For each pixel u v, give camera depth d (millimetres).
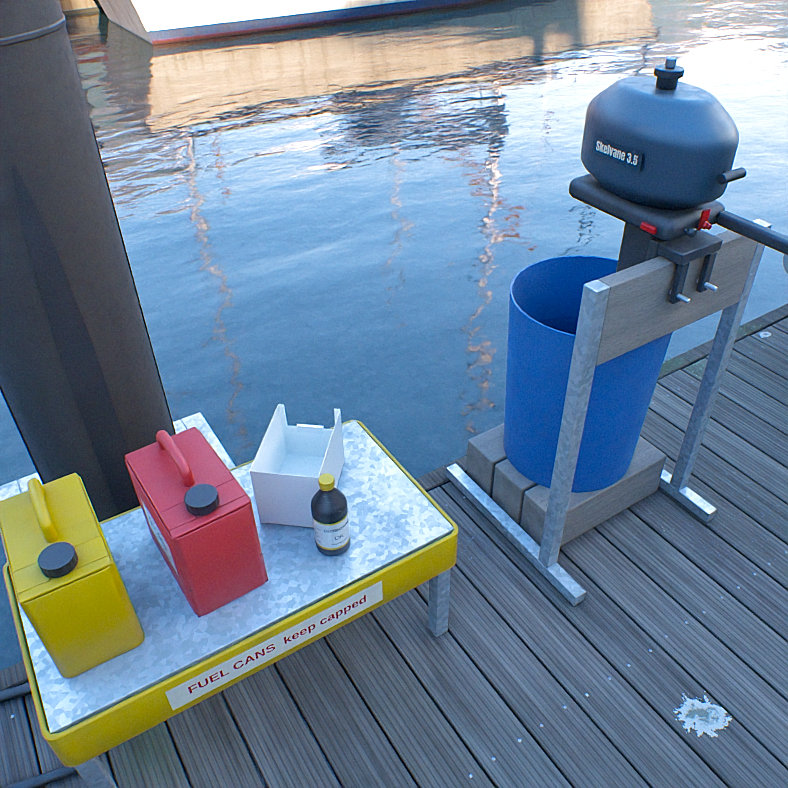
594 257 2081
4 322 1633
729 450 2459
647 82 1532
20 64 1359
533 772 1620
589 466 2028
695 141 1410
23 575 1256
